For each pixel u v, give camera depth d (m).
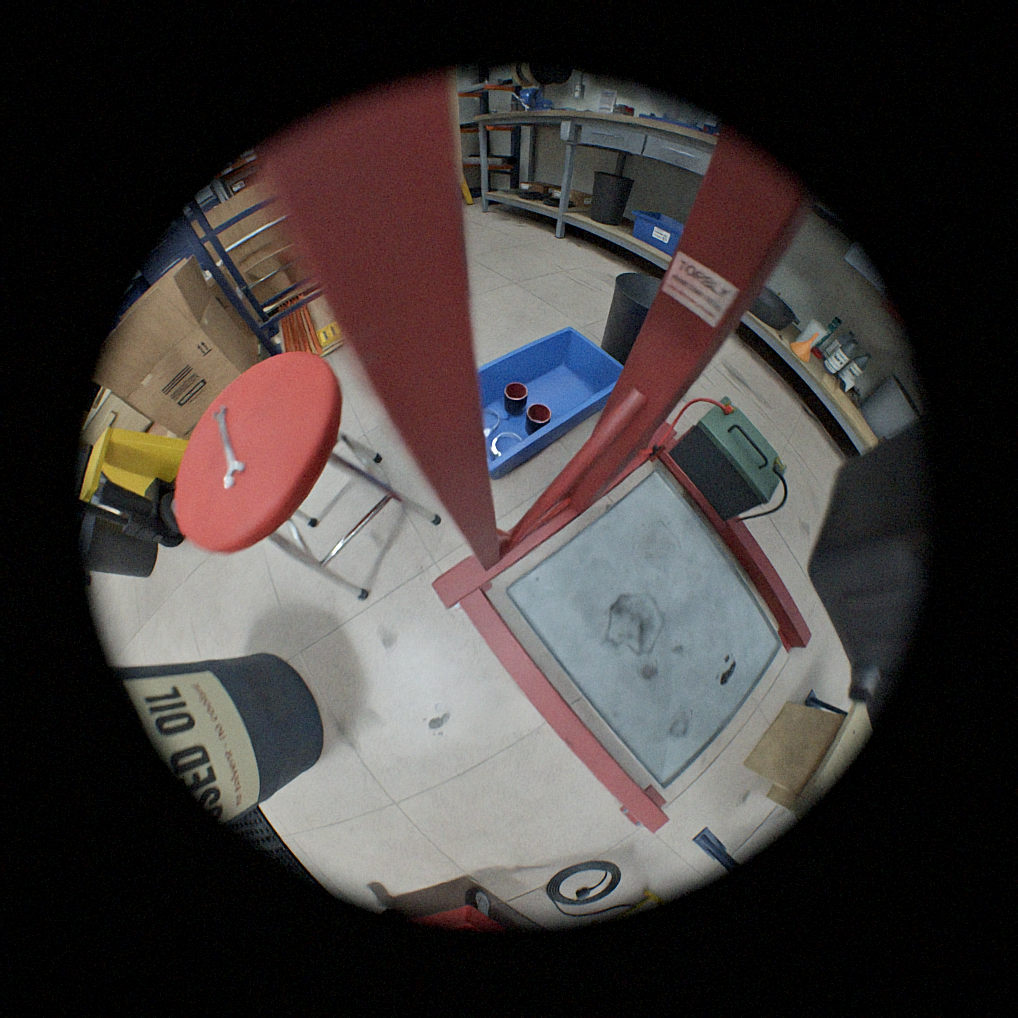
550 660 0.580
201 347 0.497
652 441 0.727
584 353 0.800
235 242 0.704
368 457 0.771
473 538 0.285
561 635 0.600
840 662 0.494
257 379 0.304
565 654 0.583
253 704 0.337
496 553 0.470
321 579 0.634
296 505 0.263
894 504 0.080
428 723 0.514
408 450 0.106
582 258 1.323
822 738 0.282
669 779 0.432
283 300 1.127
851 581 0.102
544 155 1.352
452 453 0.128
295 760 0.353
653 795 0.419
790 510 0.724
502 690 0.553
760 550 0.607
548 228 1.562
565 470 0.389
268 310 1.104
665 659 0.569
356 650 0.573
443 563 0.663
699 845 0.318
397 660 0.571
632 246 1.127
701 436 0.554
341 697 0.523
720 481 0.566
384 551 0.670
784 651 0.546
